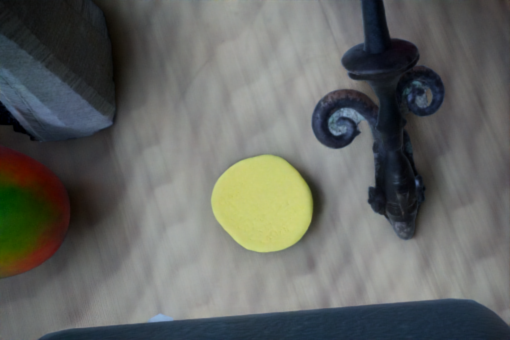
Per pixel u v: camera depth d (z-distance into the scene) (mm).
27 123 322
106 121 344
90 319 331
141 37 361
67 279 336
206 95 351
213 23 359
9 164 290
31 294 336
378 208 306
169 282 332
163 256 335
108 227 340
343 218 332
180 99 351
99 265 336
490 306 317
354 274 325
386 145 295
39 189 293
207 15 360
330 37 352
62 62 299
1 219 278
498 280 320
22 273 339
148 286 332
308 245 330
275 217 321
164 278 332
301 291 326
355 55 273
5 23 260
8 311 335
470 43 345
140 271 334
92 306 332
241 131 345
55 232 300
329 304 323
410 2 353
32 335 332
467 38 346
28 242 289
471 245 324
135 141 348
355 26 352
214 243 334
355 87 345
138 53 359
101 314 331
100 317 331
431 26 349
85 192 345
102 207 342
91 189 345
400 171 297
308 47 352
